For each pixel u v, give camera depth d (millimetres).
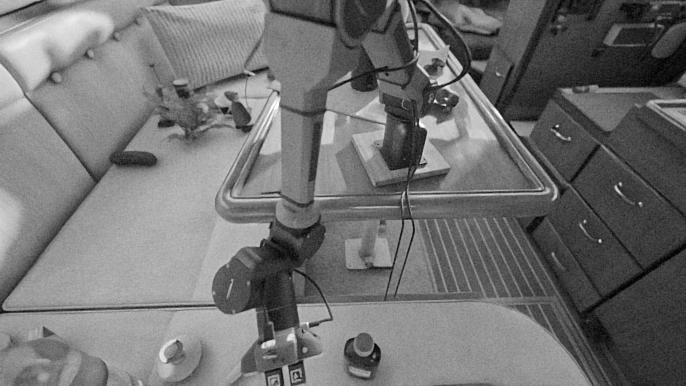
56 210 817
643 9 1226
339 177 565
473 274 1439
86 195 927
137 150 1042
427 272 1194
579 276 1280
